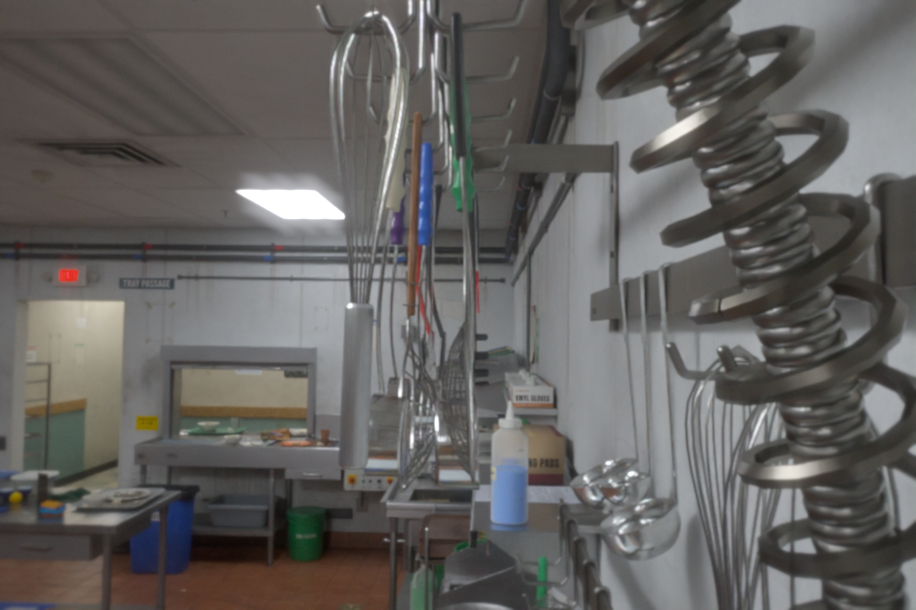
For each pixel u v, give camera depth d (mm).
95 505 3852
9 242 6508
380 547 6233
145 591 5136
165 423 6289
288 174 4194
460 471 633
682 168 845
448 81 683
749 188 138
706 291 627
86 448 8978
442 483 644
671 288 746
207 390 8244
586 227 1663
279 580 5399
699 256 649
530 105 2853
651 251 1000
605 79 145
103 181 4467
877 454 141
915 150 384
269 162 3898
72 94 2810
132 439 6383
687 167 824
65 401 8474
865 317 433
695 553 775
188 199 5050
